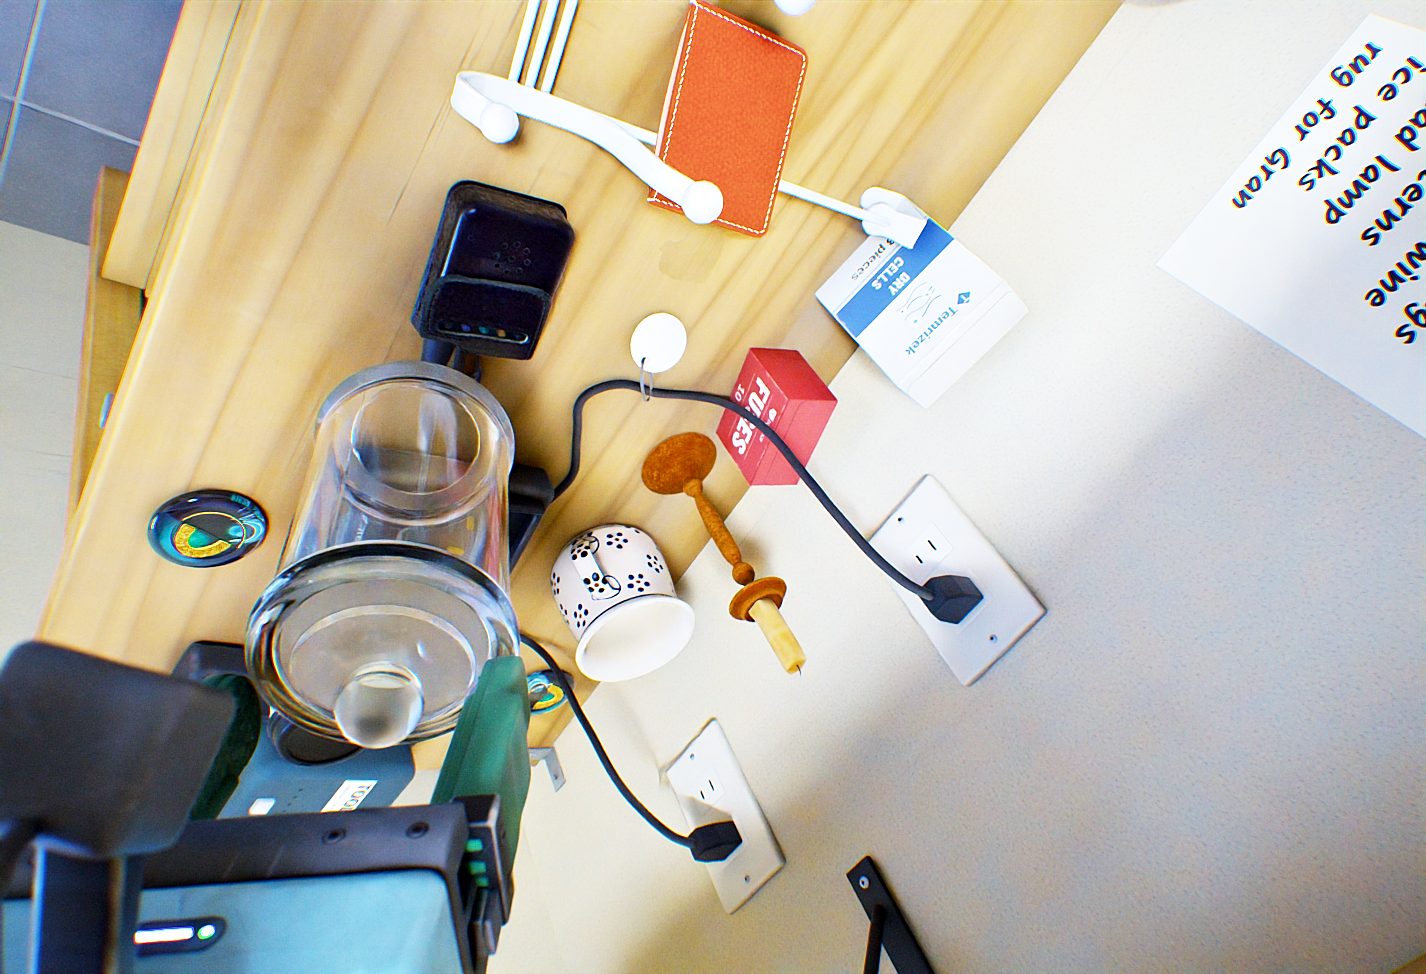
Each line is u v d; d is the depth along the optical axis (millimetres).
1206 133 495
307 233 440
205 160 404
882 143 541
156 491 502
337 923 171
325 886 180
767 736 659
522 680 278
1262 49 480
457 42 409
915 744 564
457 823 197
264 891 179
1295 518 430
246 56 381
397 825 196
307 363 487
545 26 410
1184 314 487
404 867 185
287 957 164
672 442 637
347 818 199
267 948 166
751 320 595
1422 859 374
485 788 221
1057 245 552
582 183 481
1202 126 497
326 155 419
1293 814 410
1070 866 480
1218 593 450
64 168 1116
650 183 426
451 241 448
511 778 237
